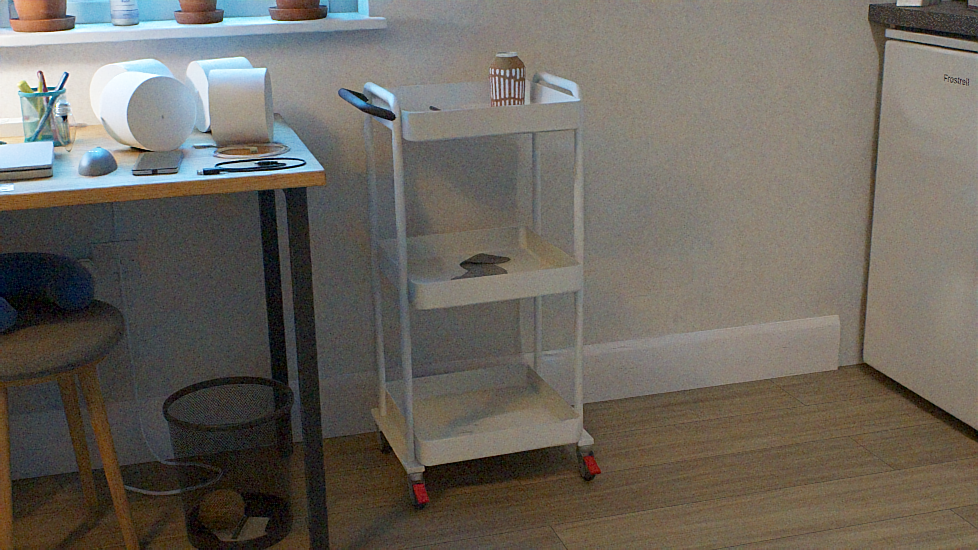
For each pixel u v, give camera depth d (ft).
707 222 9.508
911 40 8.944
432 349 9.153
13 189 6.093
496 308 9.208
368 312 8.932
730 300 9.756
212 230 8.451
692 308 9.679
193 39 8.073
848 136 9.649
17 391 8.380
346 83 8.433
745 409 9.395
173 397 7.563
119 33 7.795
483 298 7.690
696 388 9.820
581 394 8.257
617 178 9.194
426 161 8.744
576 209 7.888
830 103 9.524
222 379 7.814
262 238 8.251
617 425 9.156
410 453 7.975
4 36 7.615
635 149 9.170
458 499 8.066
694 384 9.806
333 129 8.495
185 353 8.635
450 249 8.725
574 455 8.674
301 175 6.390
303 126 8.431
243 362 8.771
